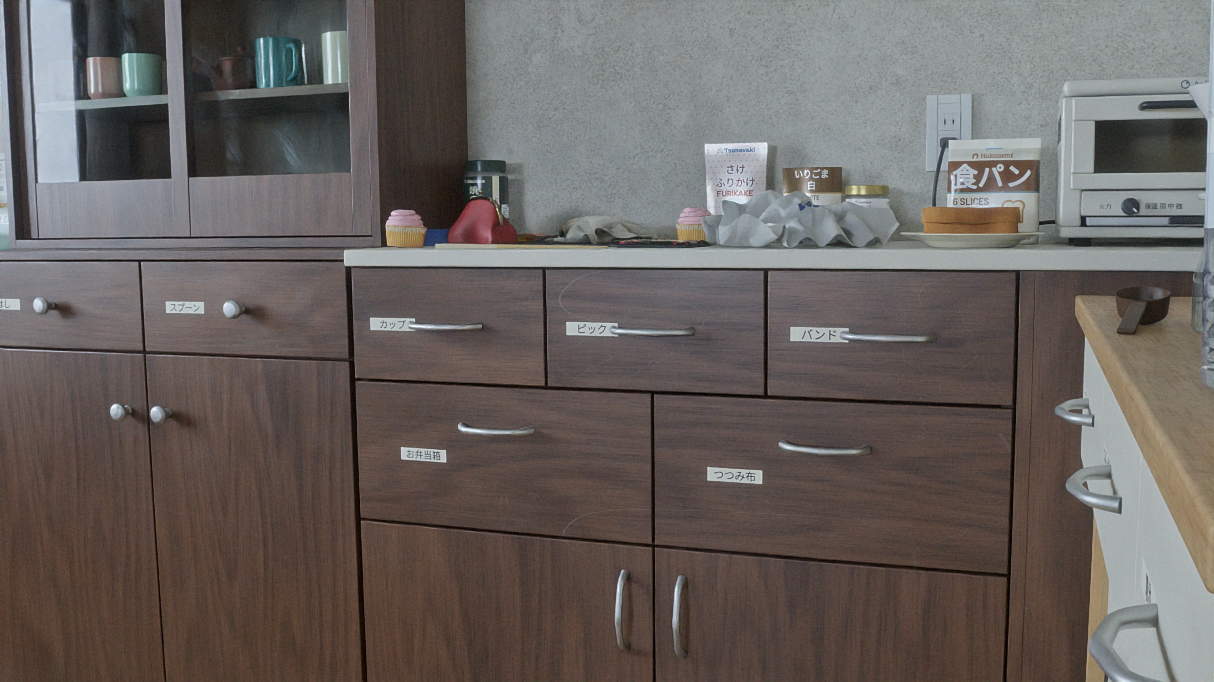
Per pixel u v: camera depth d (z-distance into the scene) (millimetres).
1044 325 1400
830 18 1853
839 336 1485
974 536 1455
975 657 1470
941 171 1822
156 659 1928
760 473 1540
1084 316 1118
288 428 1786
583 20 1993
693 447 1568
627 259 1556
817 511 1520
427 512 1718
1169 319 1019
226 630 1870
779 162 1906
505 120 2062
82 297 1898
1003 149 1643
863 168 1862
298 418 1778
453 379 1680
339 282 1727
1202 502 383
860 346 1478
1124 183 1451
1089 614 1393
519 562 1676
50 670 2015
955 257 1414
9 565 2021
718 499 1564
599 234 1705
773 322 1513
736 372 1537
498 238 1710
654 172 1980
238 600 1855
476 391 1669
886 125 1842
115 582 1940
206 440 1842
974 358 1432
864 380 1481
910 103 1826
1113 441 884
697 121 1945
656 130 1971
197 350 1829
